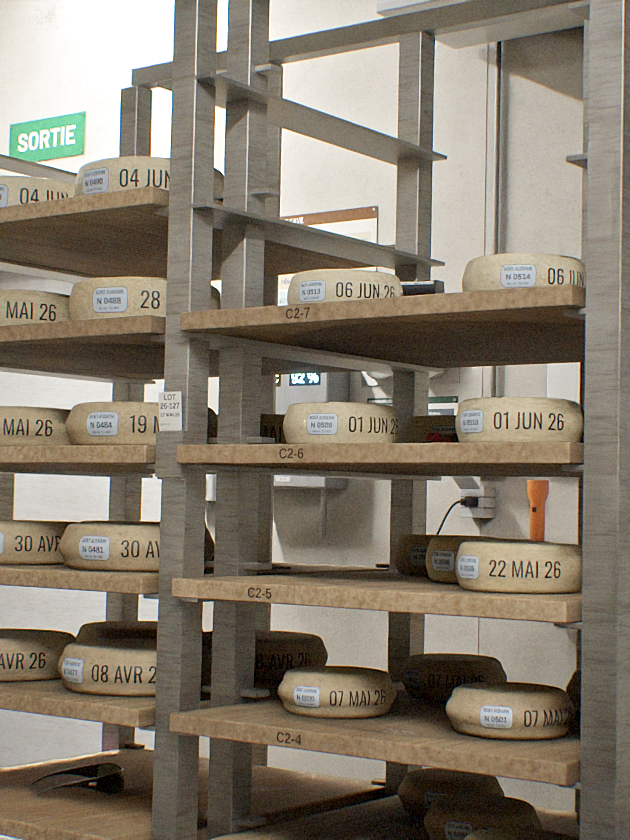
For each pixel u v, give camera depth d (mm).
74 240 2827
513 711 2156
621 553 2002
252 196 2572
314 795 2839
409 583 2383
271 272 3162
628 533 2019
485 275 2215
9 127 5433
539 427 2170
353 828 2555
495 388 4219
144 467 2736
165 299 2584
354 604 2192
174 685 2419
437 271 4362
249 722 2297
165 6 5031
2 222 2666
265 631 3008
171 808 2408
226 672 2527
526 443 2047
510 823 2378
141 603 5304
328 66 4630
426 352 2666
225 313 2362
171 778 2411
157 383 5319
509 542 2228
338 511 4515
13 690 2624
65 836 2494
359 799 2879
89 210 2544
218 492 2559
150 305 2578
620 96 2030
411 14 3004
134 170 2603
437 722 2341
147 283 2583
